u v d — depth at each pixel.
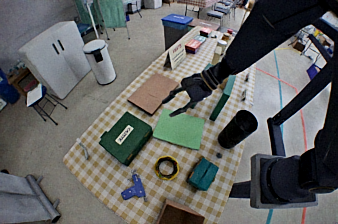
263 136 1.386
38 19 1.765
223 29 1.643
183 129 0.630
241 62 0.234
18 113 1.494
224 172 0.517
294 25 0.083
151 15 3.724
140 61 2.170
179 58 0.928
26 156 1.133
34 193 0.851
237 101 0.751
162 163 0.544
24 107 1.568
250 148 1.305
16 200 0.585
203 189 0.405
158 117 0.679
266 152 1.266
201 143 0.599
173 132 0.620
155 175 0.513
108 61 1.634
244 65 0.232
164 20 1.784
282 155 0.334
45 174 1.054
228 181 0.493
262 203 0.243
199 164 0.449
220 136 0.576
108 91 1.762
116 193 0.461
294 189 0.186
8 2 1.090
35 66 1.117
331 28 0.160
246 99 0.762
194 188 0.482
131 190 0.460
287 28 0.092
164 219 0.410
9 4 1.125
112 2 2.008
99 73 1.651
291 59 2.594
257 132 1.419
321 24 0.185
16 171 1.000
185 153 0.571
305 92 0.268
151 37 2.720
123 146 0.506
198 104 0.732
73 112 1.545
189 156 0.563
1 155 1.068
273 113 1.586
